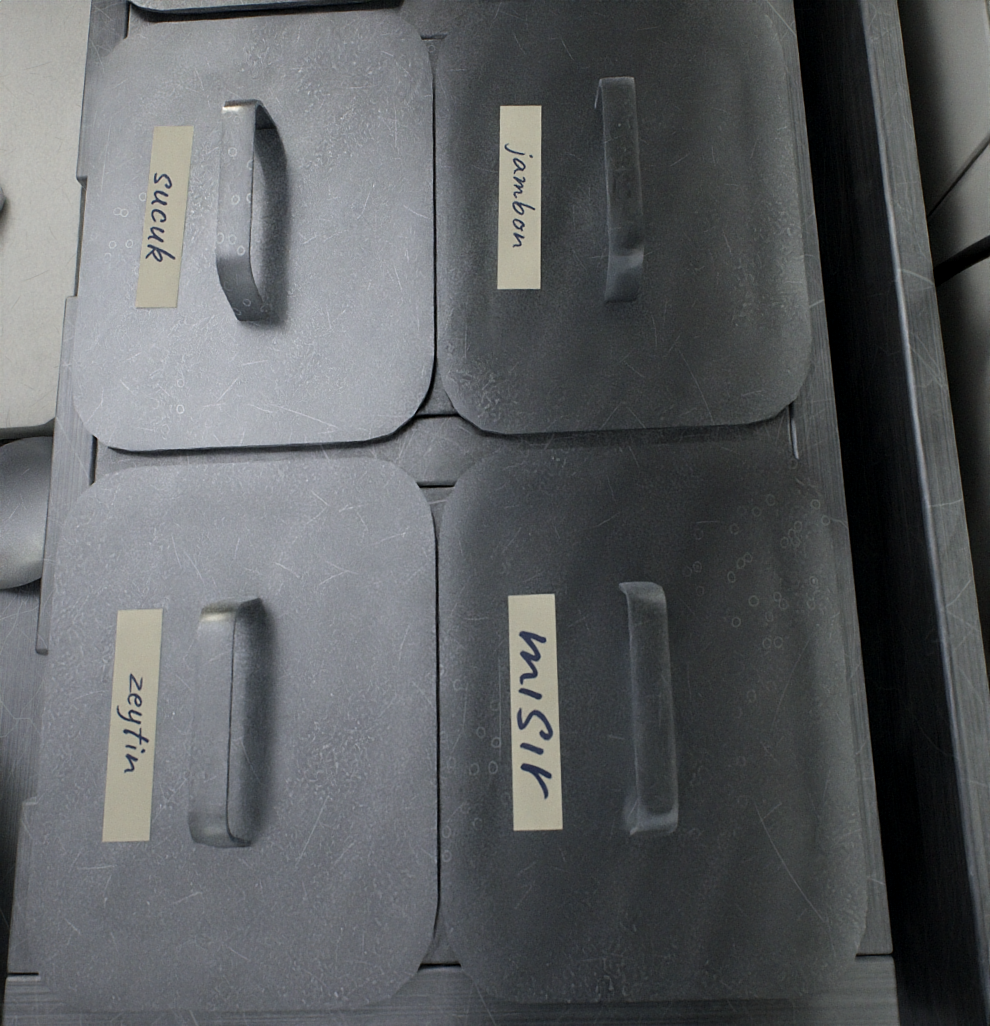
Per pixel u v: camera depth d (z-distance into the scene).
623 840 0.282
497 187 0.332
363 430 0.314
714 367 0.313
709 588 0.297
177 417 0.318
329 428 0.315
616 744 0.288
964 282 0.333
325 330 0.323
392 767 0.290
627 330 0.317
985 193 0.317
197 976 0.279
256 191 0.336
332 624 0.300
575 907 0.278
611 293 0.315
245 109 0.314
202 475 0.313
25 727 0.374
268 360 0.321
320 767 0.291
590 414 0.311
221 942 0.281
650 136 0.333
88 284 0.331
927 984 0.294
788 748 0.285
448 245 0.327
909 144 0.313
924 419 0.292
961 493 0.287
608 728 0.289
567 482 0.307
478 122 0.338
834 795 0.282
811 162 0.386
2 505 0.392
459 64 0.343
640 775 0.261
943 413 0.292
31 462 0.389
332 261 0.328
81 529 0.311
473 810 0.286
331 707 0.295
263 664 0.299
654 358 0.315
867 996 0.273
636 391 0.312
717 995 0.271
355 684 0.296
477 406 0.314
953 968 0.276
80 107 0.417
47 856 0.289
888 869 0.324
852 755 0.284
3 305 0.398
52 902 0.286
